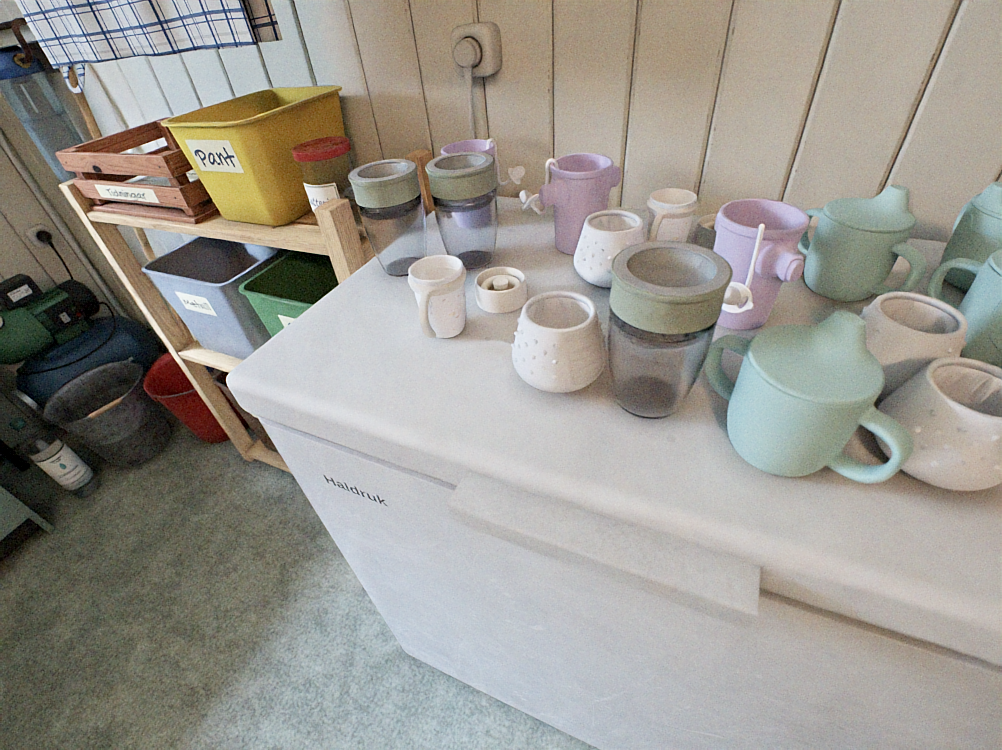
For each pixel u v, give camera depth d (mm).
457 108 793
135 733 951
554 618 516
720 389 364
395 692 982
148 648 1084
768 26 560
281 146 724
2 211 1484
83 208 943
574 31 651
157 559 1263
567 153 766
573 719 777
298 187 778
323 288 1131
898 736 377
